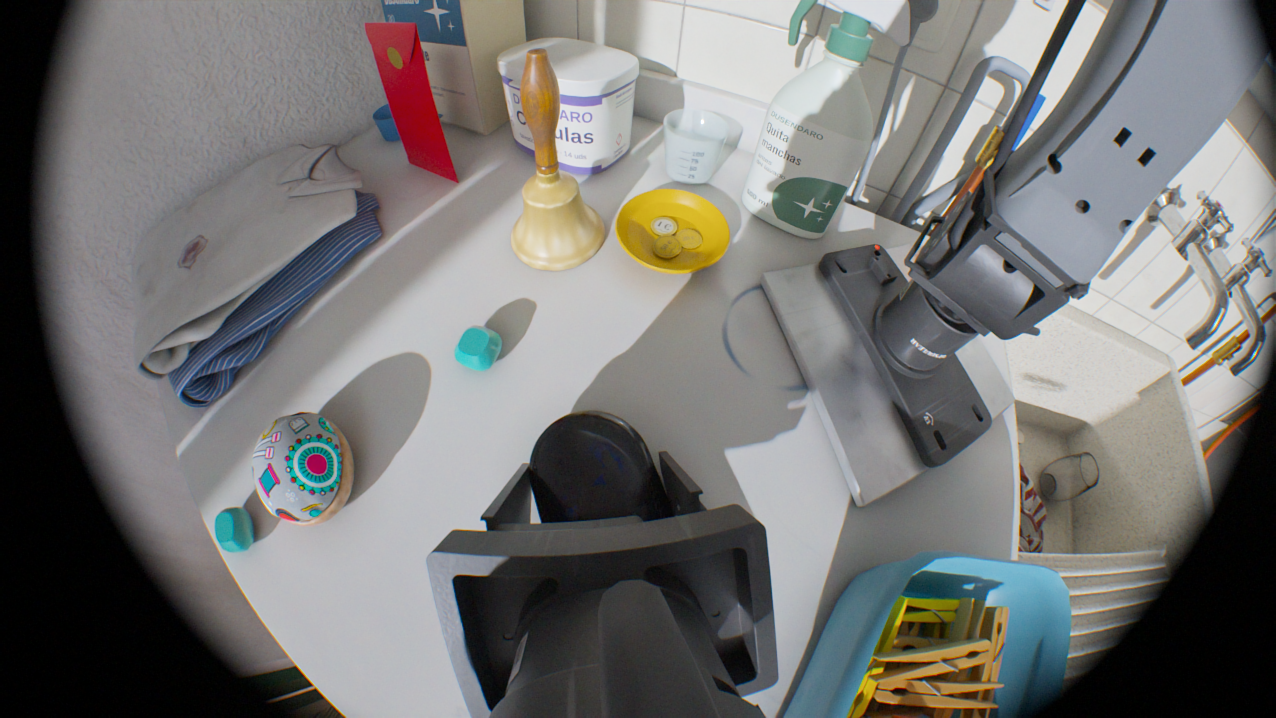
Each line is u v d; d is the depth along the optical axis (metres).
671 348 0.236
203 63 0.174
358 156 0.360
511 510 0.109
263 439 0.106
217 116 0.208
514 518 0.110
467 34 0.318
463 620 0.054
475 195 0.328
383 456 0.153
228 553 0.065
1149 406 0.229
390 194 0.318
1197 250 0.124
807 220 0.307
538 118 0.214
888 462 0.168
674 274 0.283
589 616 0.054
